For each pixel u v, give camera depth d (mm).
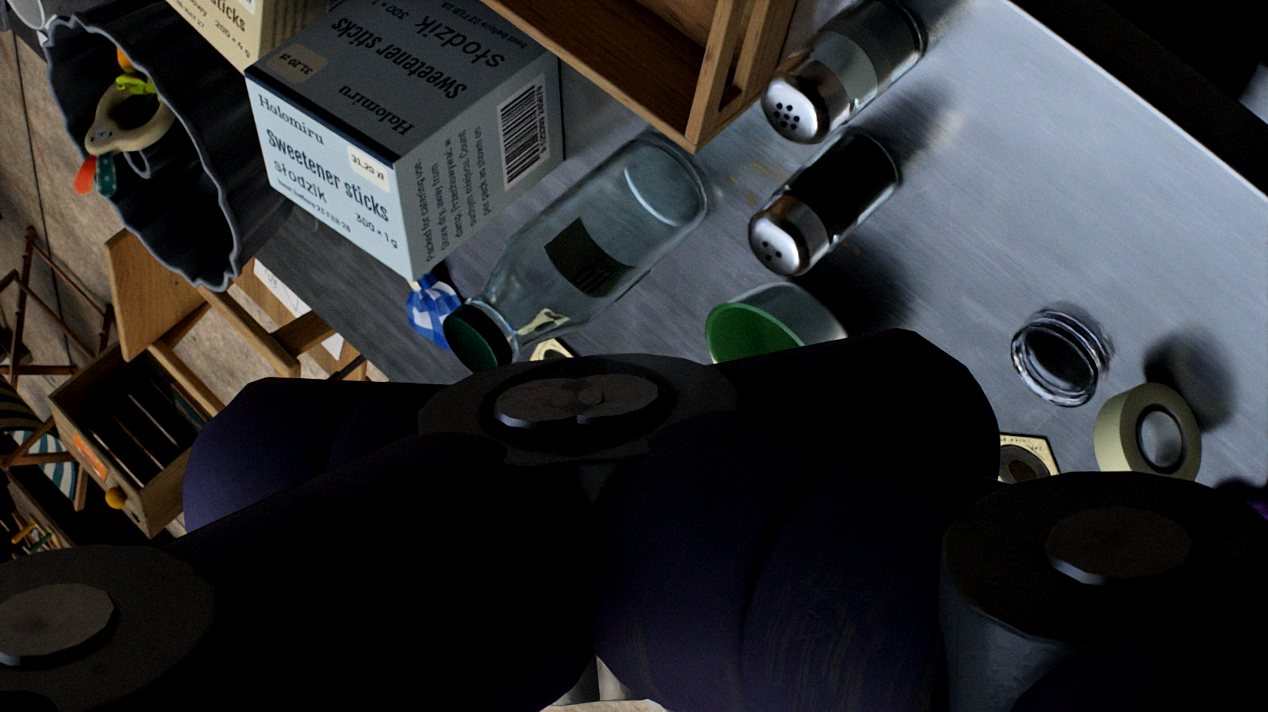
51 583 87
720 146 824
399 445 105
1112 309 693
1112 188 648
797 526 91
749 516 94
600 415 106
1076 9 627
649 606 96
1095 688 71
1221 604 75
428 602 92
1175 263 648
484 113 845
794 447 98
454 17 882
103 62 1241
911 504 89
